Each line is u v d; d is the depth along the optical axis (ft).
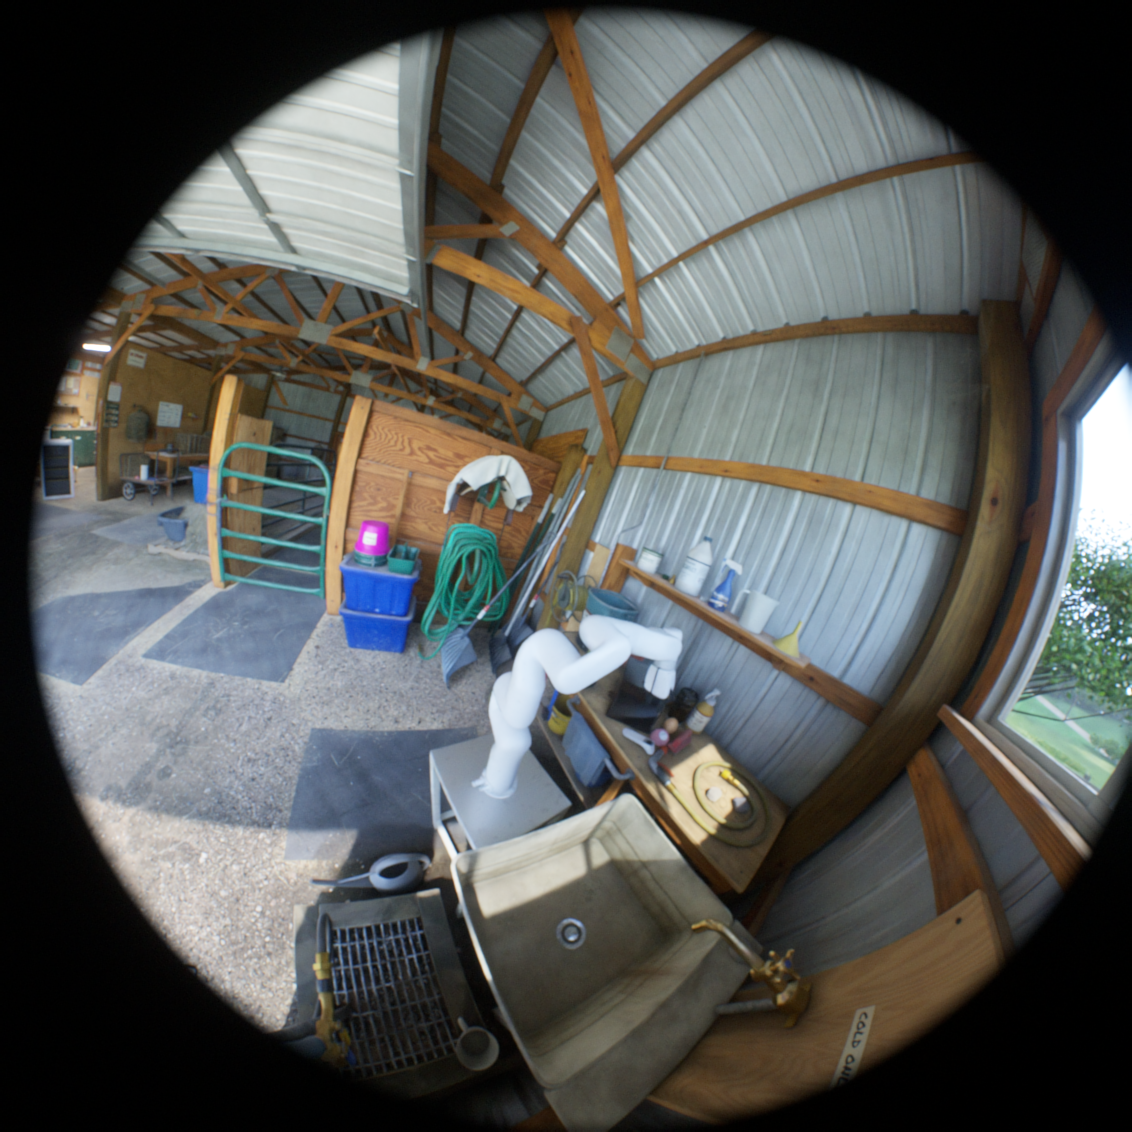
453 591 6.830
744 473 3.761
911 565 1.885
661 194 1.842
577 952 1.012
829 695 2.343
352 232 1.450
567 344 6.809
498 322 7.354
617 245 2.917
